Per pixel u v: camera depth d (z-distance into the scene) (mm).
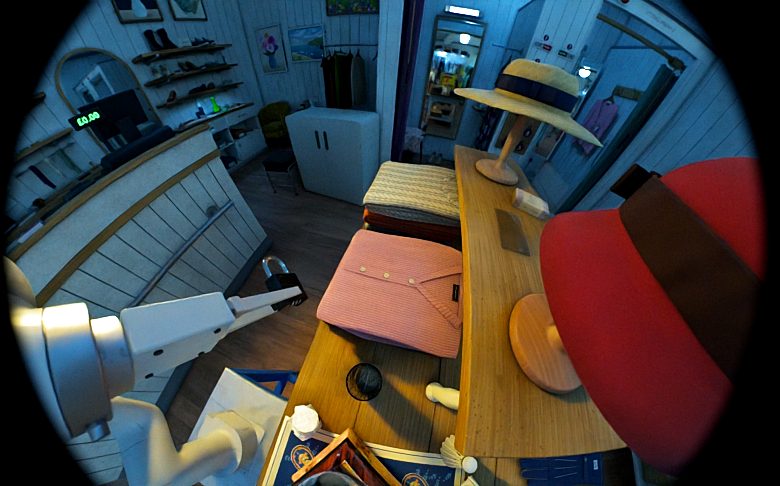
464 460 208
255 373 505
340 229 1664
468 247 292
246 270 1244
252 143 2427
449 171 606
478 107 2027
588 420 124
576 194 1552
